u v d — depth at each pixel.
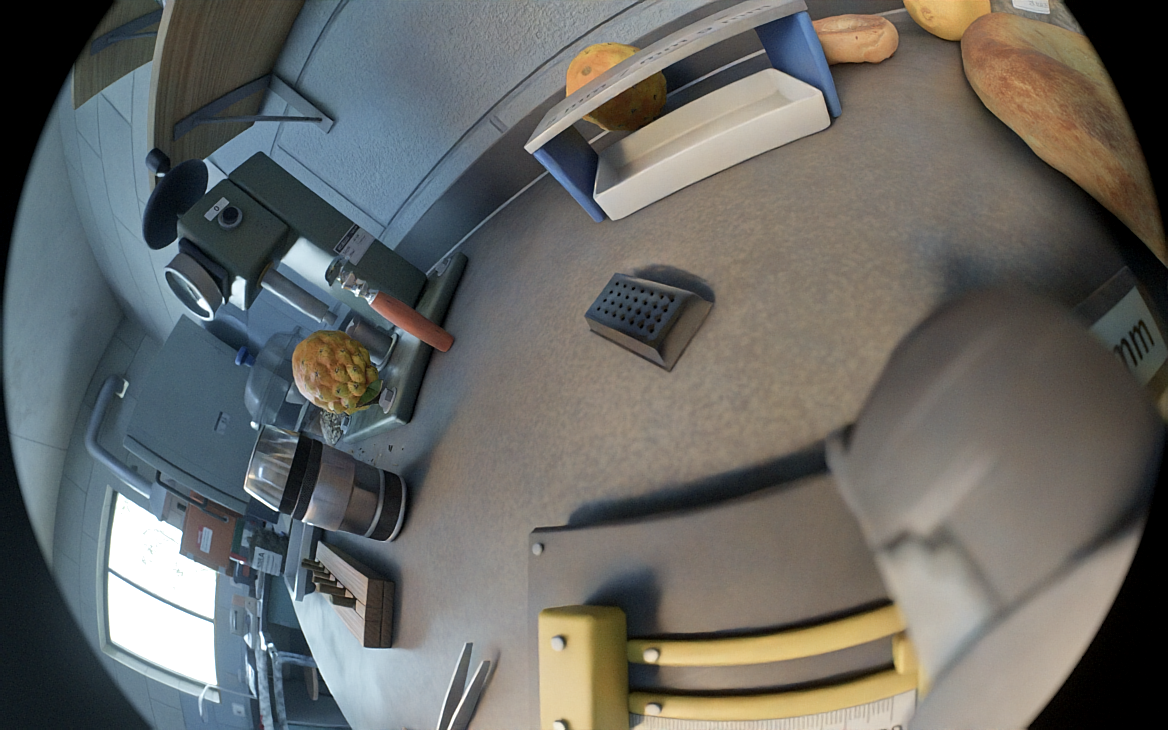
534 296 0.206
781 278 0.103
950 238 0.061
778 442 0.079
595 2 0.200
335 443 0.408
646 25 0.219
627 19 0.215
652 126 0.195
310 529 0.266
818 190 0.108
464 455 0.168
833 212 0.099
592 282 0.174
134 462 0.495
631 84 0.126
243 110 0.188
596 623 0.054
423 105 0.285
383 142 0.316
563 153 0.180
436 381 0.241
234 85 0.138
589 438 0.122
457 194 0.374
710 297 0.120
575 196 0.186
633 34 0.228
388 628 0.126
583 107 0.139
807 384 0.081
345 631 0.157
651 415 0.110
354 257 0.287
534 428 0.144
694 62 0.235
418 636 0.114
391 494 0.172
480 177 0.356
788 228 0.110
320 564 0.201
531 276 0.225
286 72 0.197
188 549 0.504
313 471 0.134
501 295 0.241
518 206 0.346
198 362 0.528
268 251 0.205
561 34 0.231
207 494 0.438
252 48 0.120
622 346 0.134
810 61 0.099
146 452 0.291
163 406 0.385
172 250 0.370
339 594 0.142
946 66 0.068
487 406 0.177
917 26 0.089
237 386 0.637
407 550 0.157
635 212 0.184
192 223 0.131
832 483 0.053
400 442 0.234
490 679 0.081
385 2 0.169
